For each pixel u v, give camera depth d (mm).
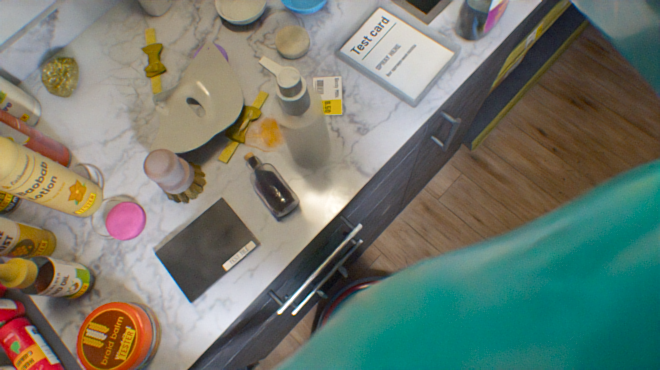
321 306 1411
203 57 635
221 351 705
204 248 570
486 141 1532
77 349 507
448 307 66
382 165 591
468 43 638
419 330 65
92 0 691
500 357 53
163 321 554
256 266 565
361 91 630
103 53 697
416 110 612
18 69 677
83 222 608
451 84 620
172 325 551
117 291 572
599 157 1474
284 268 560
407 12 665
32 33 656
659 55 167
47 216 616
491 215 1448
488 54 629
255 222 584
